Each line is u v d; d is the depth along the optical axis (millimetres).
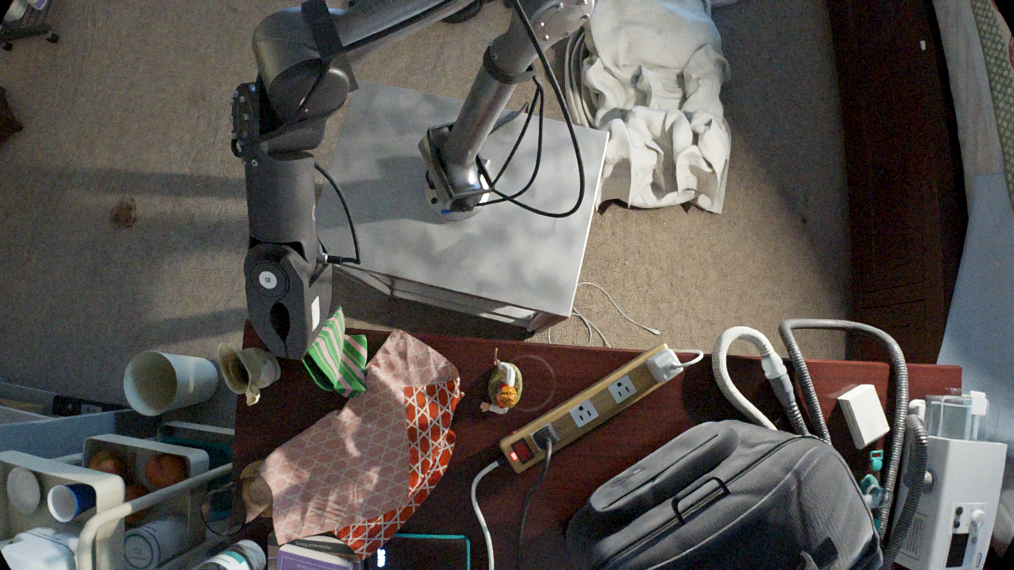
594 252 1511
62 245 1508
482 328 1482
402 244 836
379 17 363
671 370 682
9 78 1593
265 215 448
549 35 437
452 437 739
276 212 448
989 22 923
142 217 1520
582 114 1521
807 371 734
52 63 1598
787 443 531
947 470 634
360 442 734
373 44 376
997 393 913
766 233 1522
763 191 1539
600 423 714
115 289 1490
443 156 695
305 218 469
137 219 1519
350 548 697
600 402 716
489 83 530
